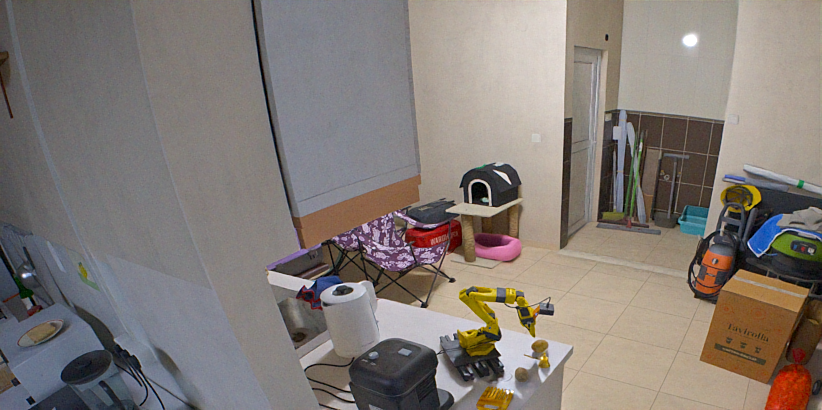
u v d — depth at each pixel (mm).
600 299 3586
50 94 643
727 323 2642
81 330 1243
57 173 835
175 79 518
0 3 552
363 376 1086
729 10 3489
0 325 1647
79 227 941
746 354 2671
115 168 661
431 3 3305
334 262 4223
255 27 598
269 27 591
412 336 1615
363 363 1110
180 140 571
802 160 2977
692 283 3630
